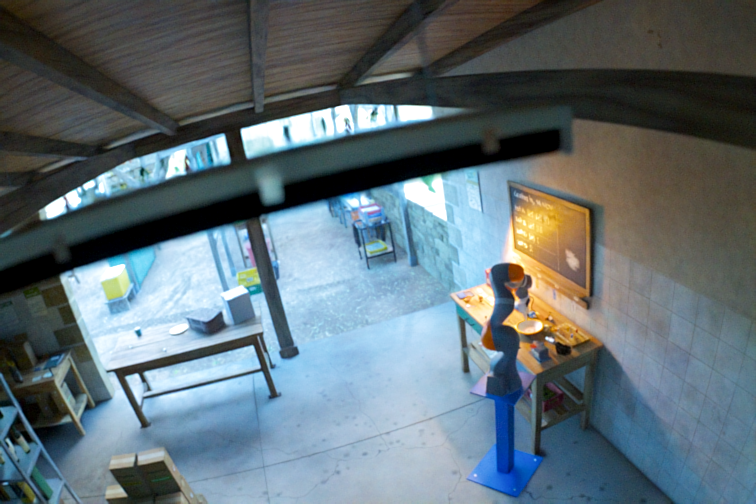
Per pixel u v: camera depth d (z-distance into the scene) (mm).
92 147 3913
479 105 1962
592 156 2827
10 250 480
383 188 645
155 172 11458
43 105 2070
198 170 601
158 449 2904
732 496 1937
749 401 1839
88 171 2769
